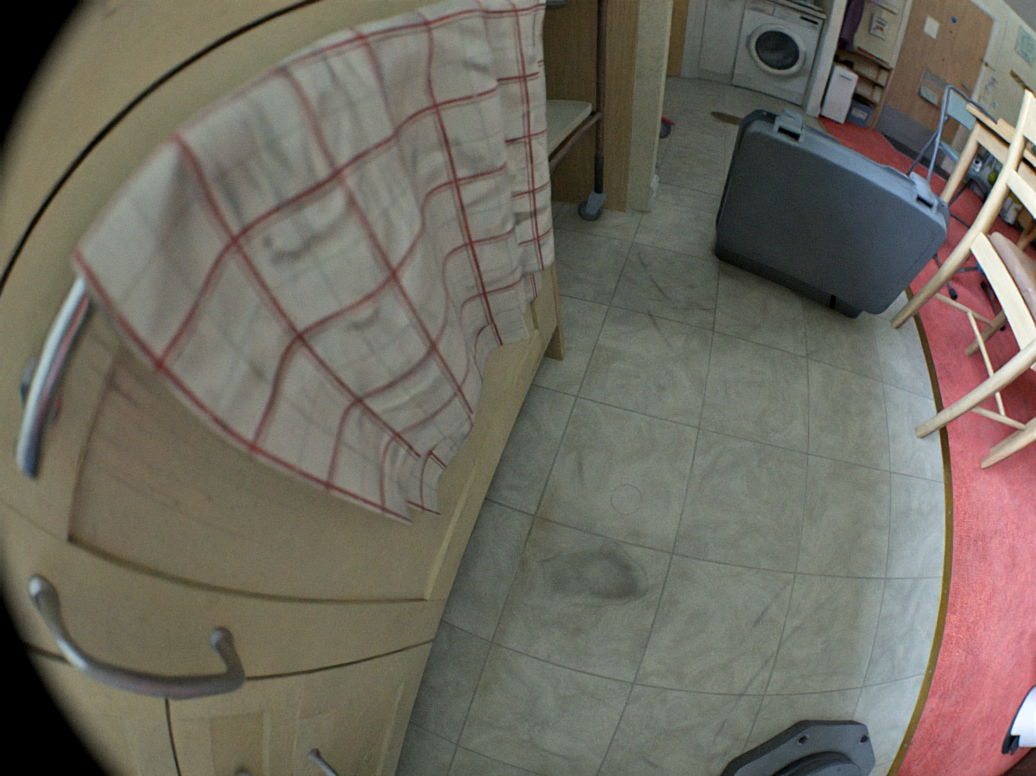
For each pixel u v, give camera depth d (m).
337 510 0.210
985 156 1.584
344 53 0.074
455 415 0.233
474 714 0.406
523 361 0.543
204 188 0.051
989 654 0.300
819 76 1.669
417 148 0.153
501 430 0.515
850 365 0.787
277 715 0.094
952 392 0.746
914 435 0.680
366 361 0.143
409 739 0.351
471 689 0.434
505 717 0.409
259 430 0.090
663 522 0.609
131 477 0.050
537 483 0.645
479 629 0.499
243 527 0.122
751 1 1.460
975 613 0.396
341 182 0.094
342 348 0.131
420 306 0.155
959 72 1.162
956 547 0.512
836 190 0.547
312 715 0.131
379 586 0.269
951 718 0.233
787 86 1.973
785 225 0.688
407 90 0.121
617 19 0.564
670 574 0.559
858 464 0.652
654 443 0.688
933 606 0.447
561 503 0.626
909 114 1.886
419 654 0.341
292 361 0.112
